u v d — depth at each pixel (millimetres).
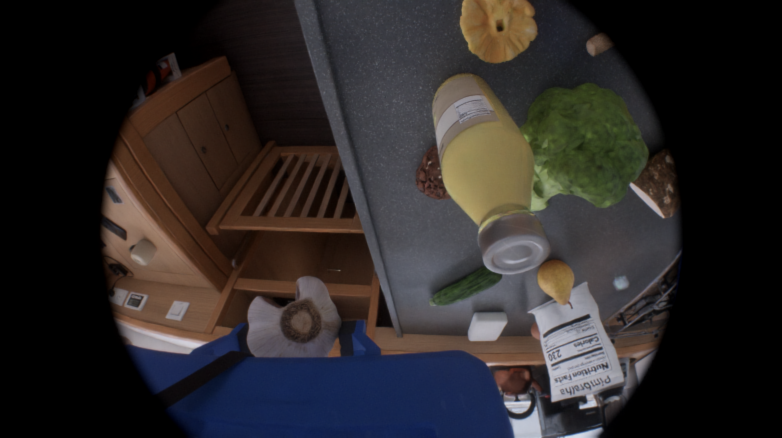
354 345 144
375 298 979
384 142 342
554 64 253
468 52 254
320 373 101
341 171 2441
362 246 2307
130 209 677
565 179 219
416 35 246
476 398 85
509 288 607
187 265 896
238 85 1115
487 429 72
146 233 764
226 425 76
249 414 80
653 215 402
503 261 148
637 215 406
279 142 1357
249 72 1081
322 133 1309
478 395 86
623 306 665
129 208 673
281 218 946
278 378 98
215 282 967
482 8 217
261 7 879
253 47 999
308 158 1658
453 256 523
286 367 105
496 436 69
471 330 749
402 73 276
